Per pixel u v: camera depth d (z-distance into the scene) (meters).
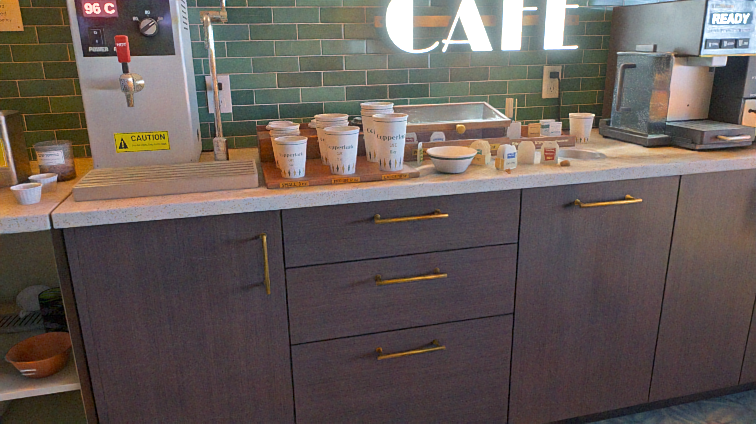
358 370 1.477
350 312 1.423
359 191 1.292
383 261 1.406
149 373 1.333
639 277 1.629
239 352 1.376
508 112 1.729
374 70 1.855
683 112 1.782
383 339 1.470
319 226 1.337
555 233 1.513
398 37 1.771
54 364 1.346
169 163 1.432
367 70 1.849
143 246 1.246
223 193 1.264
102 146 1.381
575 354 1.649
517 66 1.979
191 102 1.464
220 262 1.301
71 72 1.634
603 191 1.514
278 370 1.417
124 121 1.378
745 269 1.726
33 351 1.417
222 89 1.745
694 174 1.575
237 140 1.807
